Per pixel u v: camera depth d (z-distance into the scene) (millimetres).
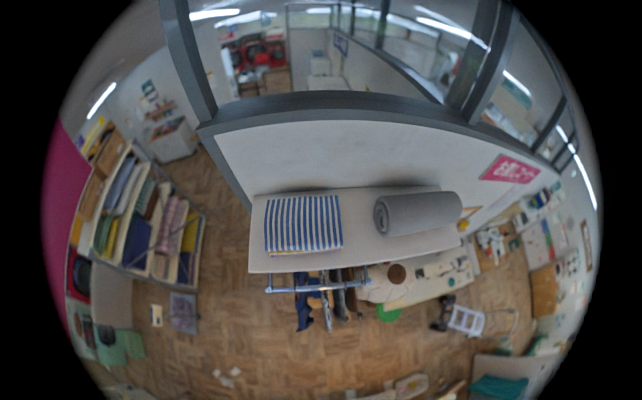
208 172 2941
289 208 484
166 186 1560
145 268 1103
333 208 489
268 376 1512
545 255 1441
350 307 863
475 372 1173
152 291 1835
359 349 1724
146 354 1223
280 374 1541
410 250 497
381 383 1464
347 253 494
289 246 435
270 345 1727
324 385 1485
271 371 1552
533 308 1421
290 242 440
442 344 1641
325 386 1477
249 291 2037
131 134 2261
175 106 2286
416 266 1496
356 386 1467
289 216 474
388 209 432
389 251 497
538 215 1646
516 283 1875
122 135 2024
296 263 479
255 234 515
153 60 1176
